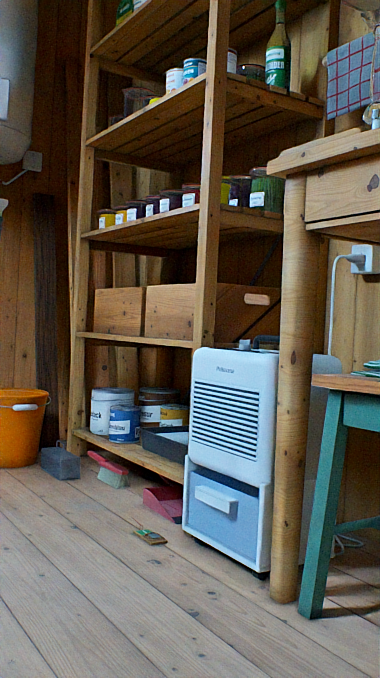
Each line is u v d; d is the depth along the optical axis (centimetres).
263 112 189.5
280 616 120.7
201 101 182.8
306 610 120.3
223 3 162.3
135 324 208.0
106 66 238.7
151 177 280.3
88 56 235.0
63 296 287.1
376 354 168.4
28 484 208.7
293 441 125.7
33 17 235.6
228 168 229.8
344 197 114.9
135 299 208.5
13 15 225.2
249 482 138.2
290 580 127.2
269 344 181.0
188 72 183.6
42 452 231.9
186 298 181.3
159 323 194.2
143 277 283.6
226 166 230.9
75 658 101.6
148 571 140.0
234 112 190.8
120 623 114.6
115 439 214.6
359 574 143.8
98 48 229.3
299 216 124.5
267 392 134.1
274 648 108.2
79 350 237.0
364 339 172.2
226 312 172.7
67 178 274.5
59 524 169.1
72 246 268.2
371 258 164.9
